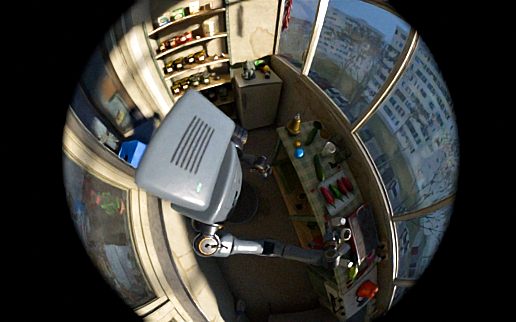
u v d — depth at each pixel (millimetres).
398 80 253
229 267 1050
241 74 1218
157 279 273
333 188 680
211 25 654
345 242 543
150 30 357
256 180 1592
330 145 767
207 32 709
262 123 1879
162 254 428
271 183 1585
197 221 314
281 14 772
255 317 621
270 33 1049
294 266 1087
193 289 428
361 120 603
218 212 312
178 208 293
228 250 339
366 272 384
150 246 404
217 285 738
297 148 838
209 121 192
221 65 1305
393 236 369
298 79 1078
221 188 334
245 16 757
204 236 299
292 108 1407
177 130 146
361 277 372
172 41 606
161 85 894
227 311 485
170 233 610
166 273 361
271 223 1352
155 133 122
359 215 551
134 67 443
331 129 904
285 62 1216
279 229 1320
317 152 834
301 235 1156
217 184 338
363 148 679
